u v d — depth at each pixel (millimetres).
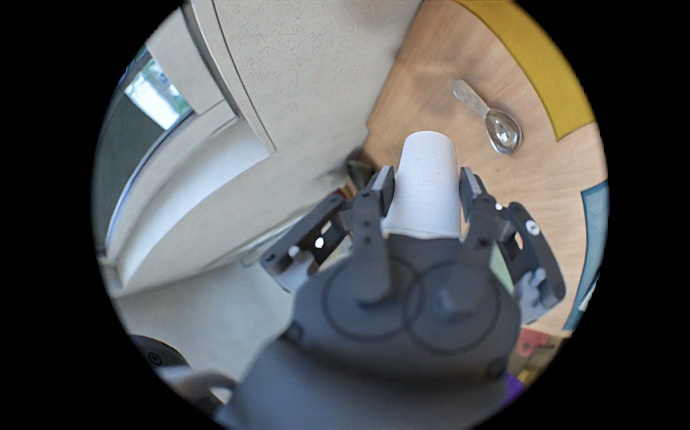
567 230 67
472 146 196
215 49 74
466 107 169
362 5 97
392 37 169
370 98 343
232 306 1525
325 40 144
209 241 611
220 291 1487
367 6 100
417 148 121
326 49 161
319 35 132
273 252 71
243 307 1735
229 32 66
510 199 165
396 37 171
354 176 711
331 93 267
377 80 283
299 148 408
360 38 159
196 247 552
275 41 113
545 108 59
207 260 941
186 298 861
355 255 55
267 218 913
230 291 1692
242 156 344
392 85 272
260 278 2805
